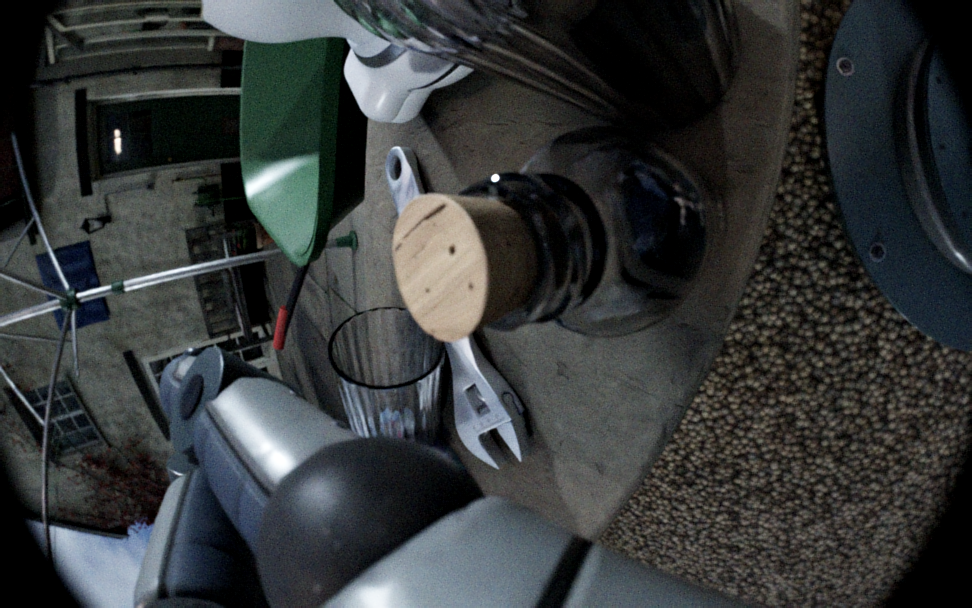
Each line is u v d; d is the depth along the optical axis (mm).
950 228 140
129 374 2809
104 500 2481
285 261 2734
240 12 67
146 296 2832
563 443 159
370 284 270
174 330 3211
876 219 245
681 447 551
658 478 595
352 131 298
